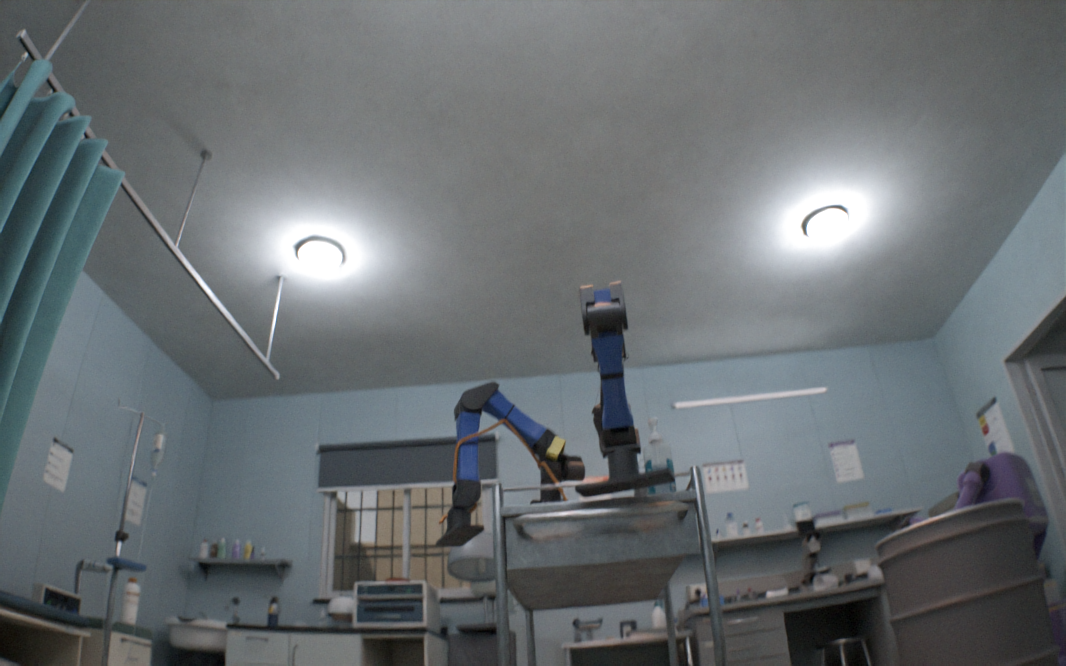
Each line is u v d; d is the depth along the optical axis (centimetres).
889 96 265.7
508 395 479.5
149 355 412.4
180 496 431.5
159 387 421.5
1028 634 168.7
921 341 469.4
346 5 222.9
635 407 465.8
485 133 284.5
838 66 252.7
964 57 242.5
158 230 236.6
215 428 485.4
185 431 450.2
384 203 319.6
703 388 468.2
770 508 418.0
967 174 308.8
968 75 251.1
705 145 294.8
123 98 245.2
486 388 183.4
